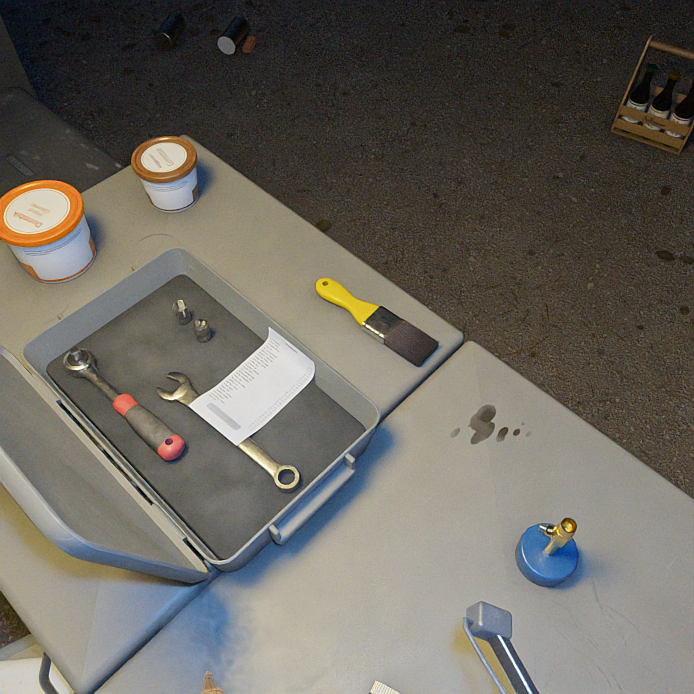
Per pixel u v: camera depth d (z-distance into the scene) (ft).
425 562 2.354
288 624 2.235
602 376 5.707
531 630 2.229
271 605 2.269
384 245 6.543
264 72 8.135
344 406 2.620
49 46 8.416
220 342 2.758
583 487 2.515
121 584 2.304
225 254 3.164
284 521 2.282
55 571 2.328
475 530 2.420
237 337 2.773
